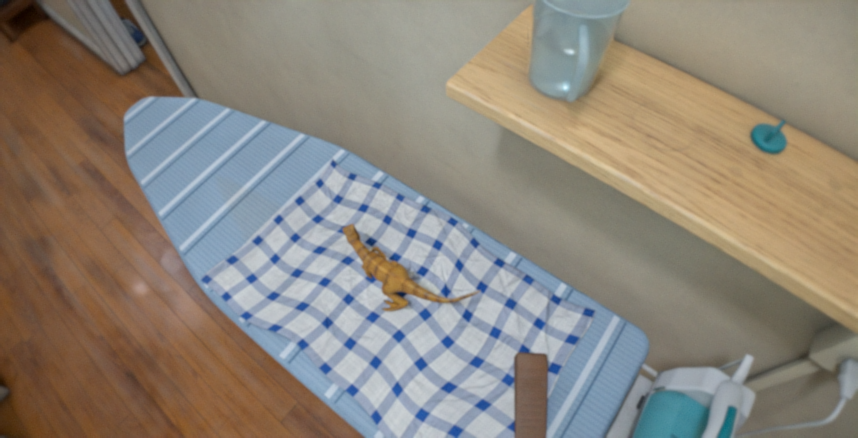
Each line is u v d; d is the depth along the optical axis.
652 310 0.725
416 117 0.774
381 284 0.704
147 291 1.671
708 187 0.339
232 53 1.105
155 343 1.568
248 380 1.495
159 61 2.349
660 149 0.359
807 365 0.545
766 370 0.633
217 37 1.093
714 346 0.680
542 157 0.635
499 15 0.503
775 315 0.544
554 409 0.603
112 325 1.606
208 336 1.576
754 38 0.343
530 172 0.678
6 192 1.950
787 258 0.306
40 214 1.875
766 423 0.731
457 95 0.407
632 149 0.359
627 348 0.639
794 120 0.366
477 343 0.652
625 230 0.629
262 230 0.760
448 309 0.680
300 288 0.705
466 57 0.588
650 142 0.362
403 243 0.739
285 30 0.846
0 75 2.403
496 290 0.692
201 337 1.575
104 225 1.831
